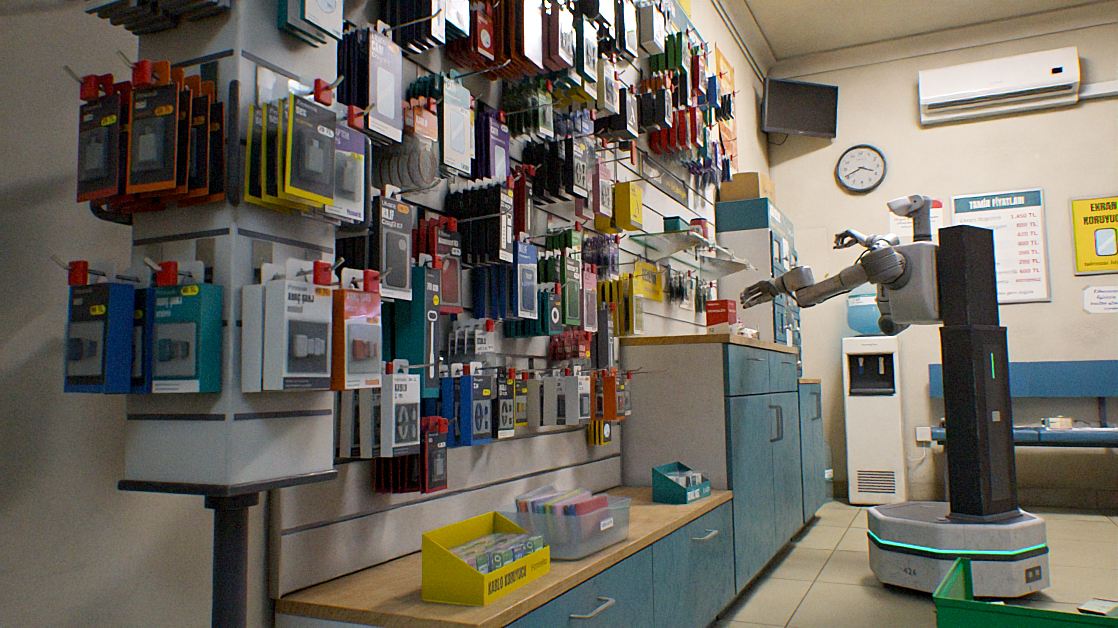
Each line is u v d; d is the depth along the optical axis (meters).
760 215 3.866
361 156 1.000
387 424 1.326
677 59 3.055
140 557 1.081
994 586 2.584
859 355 4.852
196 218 0.900
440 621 1.144
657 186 3.119
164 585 1.112
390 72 1.447
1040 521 2.700
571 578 1.399
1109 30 4.646
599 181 2.279
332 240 1.016
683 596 1.979
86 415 1.023
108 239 1.063
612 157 2.709
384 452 1.324
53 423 0.985
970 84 4.757
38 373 0.972
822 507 4.685
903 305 2.894
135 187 0.842
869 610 2.574
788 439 3.406
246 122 0.898
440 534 1.307
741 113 4.718
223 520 0.935
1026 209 4.750
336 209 0.954
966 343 2.732
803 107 5.092
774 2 4.557
